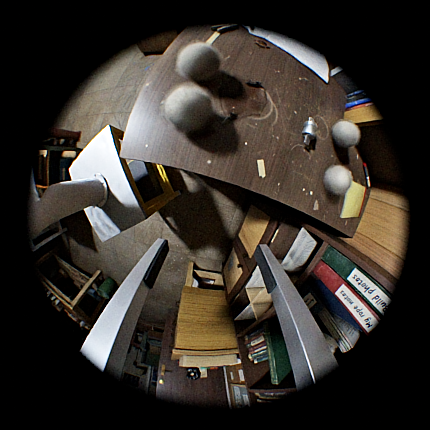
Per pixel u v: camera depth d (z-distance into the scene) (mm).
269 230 549
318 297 233
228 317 662
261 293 495
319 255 272
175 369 619
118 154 255
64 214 134
